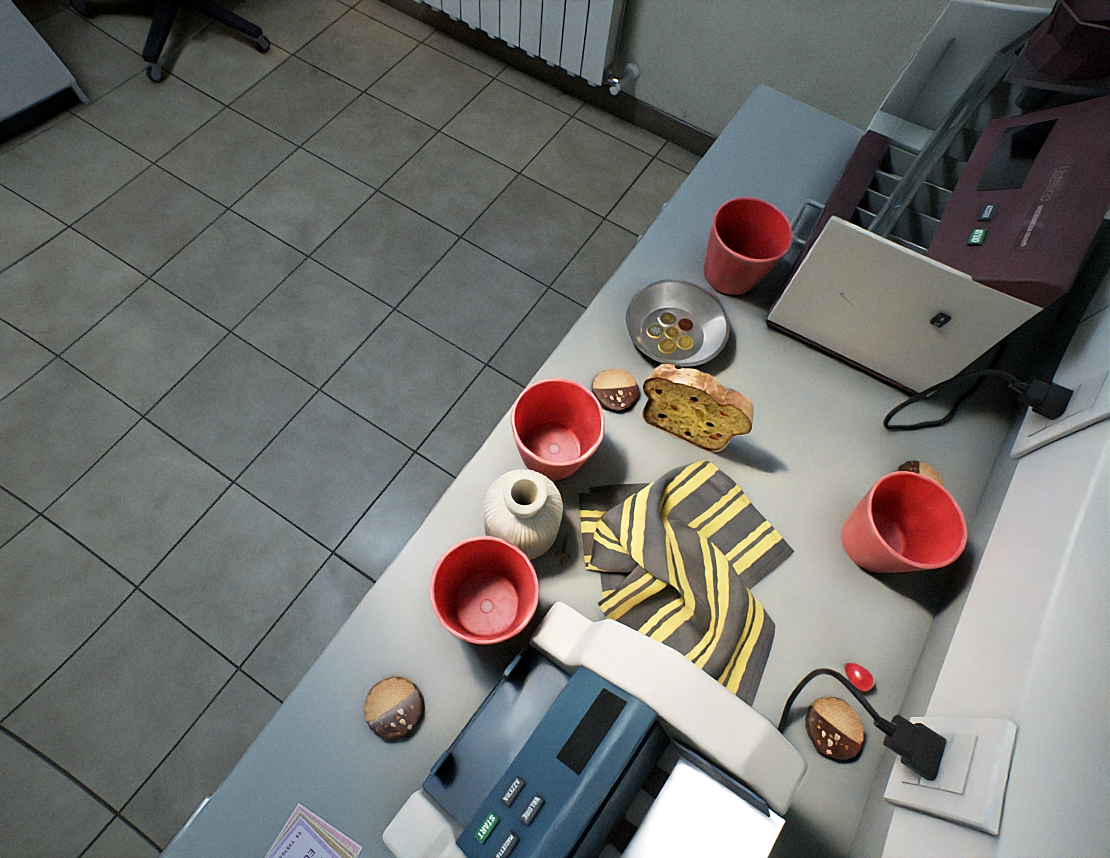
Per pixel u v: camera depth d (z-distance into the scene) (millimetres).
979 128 926
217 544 1666
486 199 2177
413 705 692
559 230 2136
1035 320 948
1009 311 709
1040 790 490
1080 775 496
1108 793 494
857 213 950
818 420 866
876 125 1006
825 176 1050
